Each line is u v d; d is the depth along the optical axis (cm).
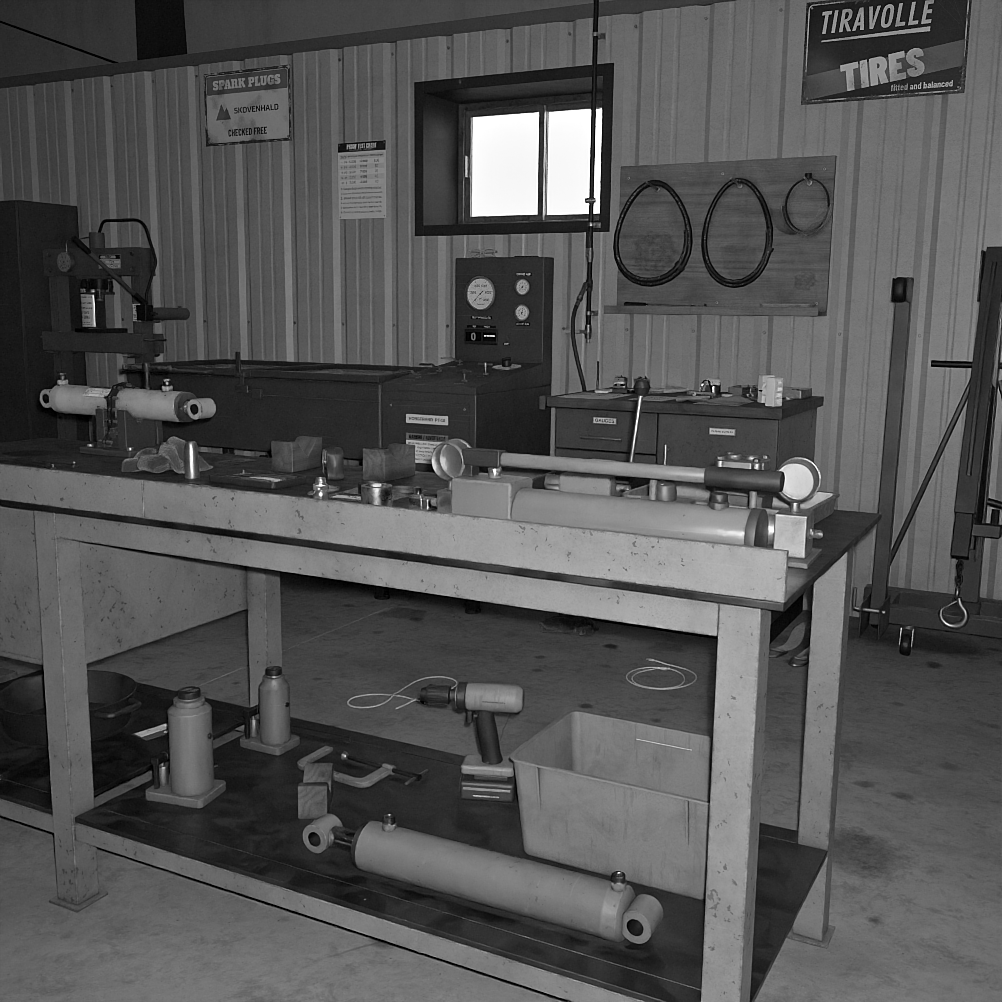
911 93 420.0
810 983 208.6
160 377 517.1
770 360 460.4
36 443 305.3
